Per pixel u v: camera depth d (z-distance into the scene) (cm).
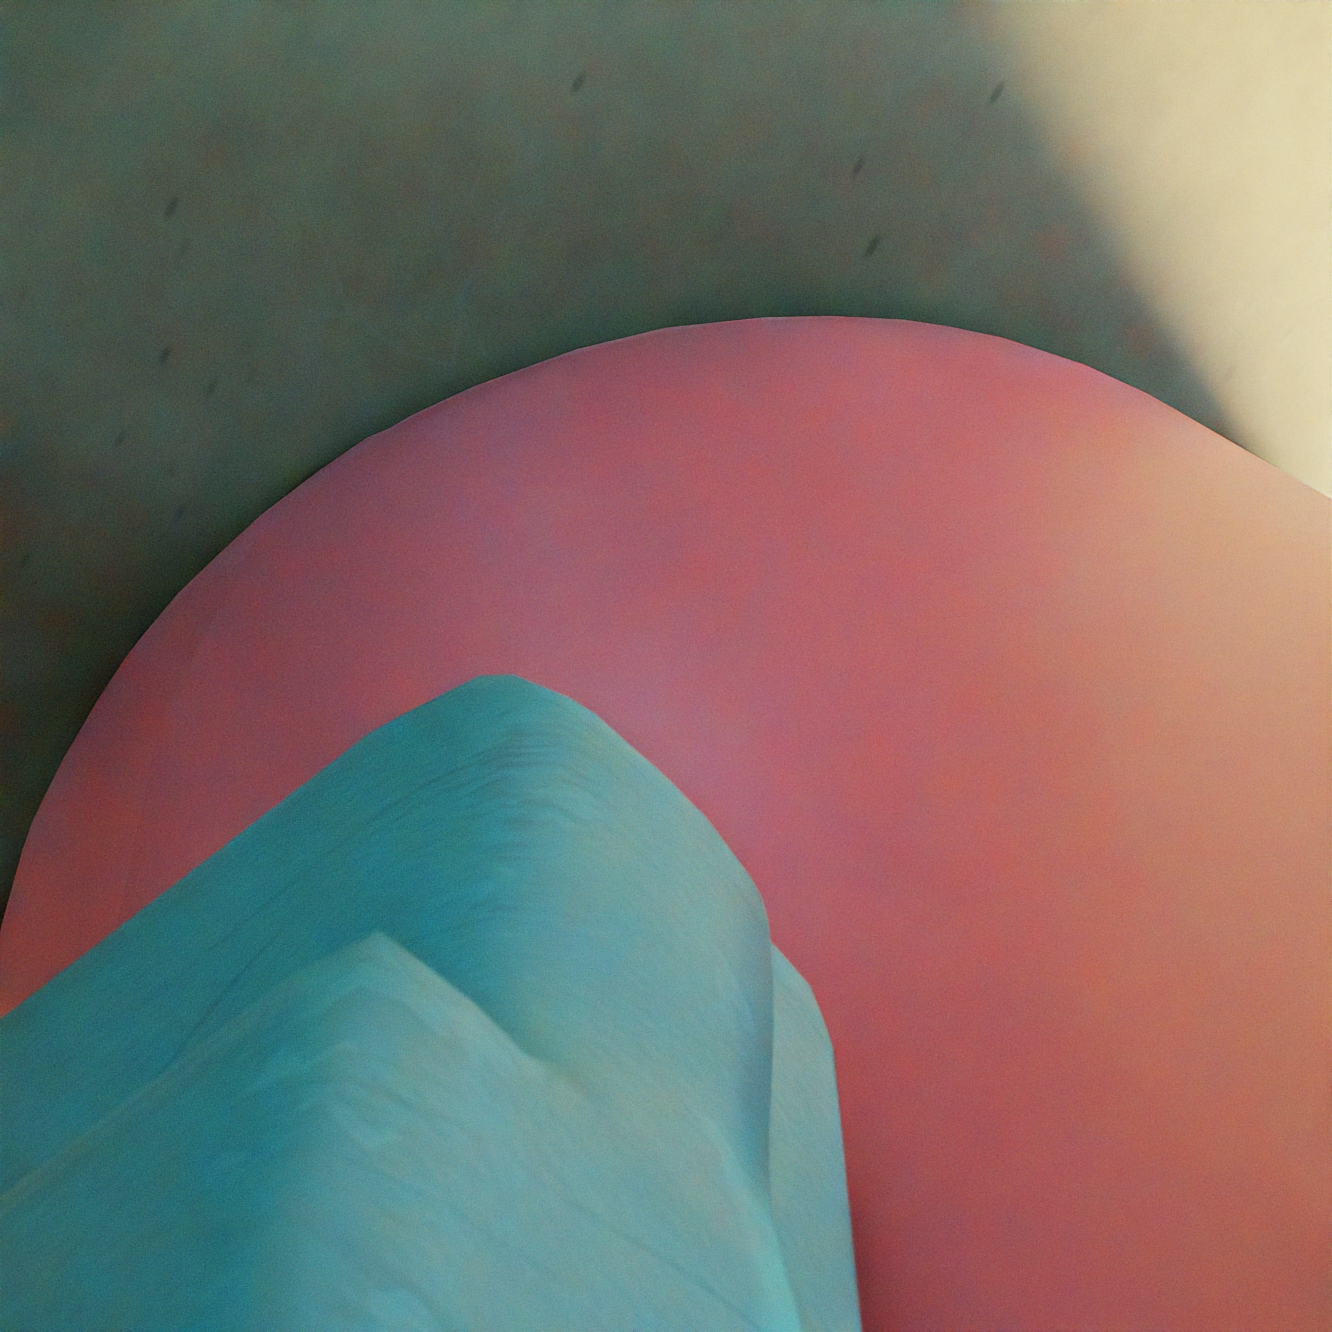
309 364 14.1
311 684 11.8
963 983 8.1
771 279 14.5
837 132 14.1
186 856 11.3
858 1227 7.3
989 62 14.1
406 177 13.7
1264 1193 7.0
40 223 13.5
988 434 12.3
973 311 14.8
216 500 14.4
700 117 13.9
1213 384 15.4
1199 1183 7.0
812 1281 5.6
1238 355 15.3
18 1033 7.4
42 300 13.6
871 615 10.4
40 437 14.0
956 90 14.2
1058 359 14.4
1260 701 9.5
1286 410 15.5
